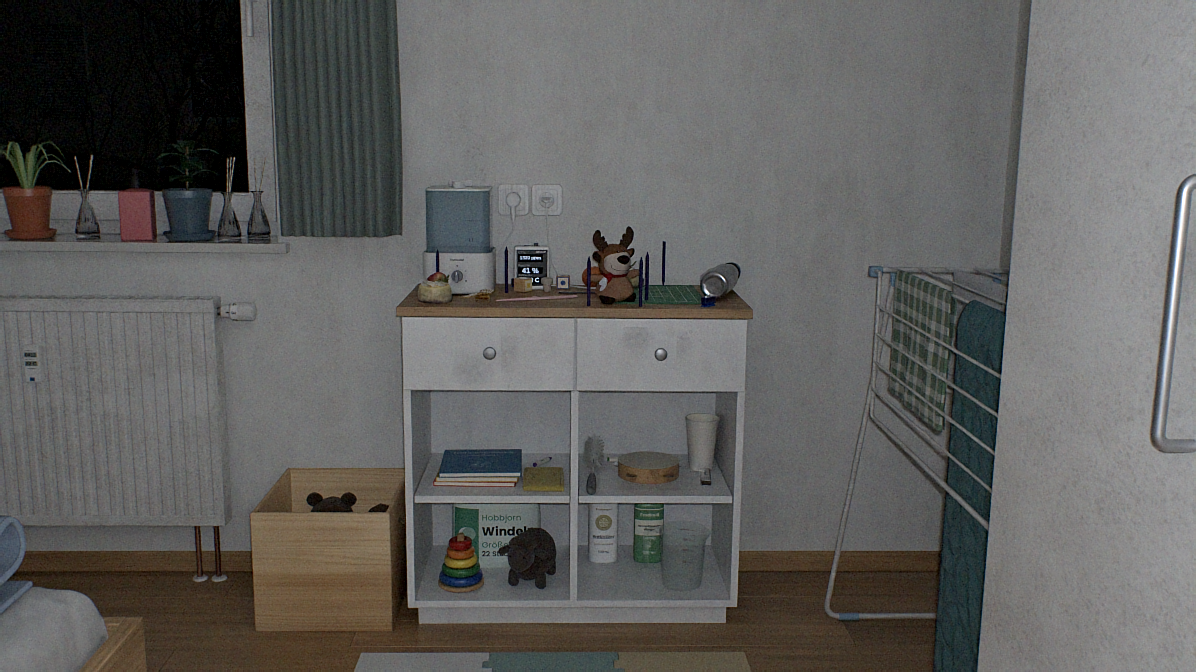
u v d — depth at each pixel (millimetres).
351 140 2729
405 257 2912
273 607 2679
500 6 2802
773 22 2831
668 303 2622
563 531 3054
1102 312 1189
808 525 3086
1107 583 1175
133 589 2922
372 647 2616
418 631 2702
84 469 2894
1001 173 2921
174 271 2899
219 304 2875
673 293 2771
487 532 2873
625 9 2813
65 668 1649
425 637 2671
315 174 2728
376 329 2945
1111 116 1173
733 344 2576
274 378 2960
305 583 2670
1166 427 1061
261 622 2685
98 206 3005
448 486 2722
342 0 2651
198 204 2869
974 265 2965
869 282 2964
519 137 2864
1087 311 1224
